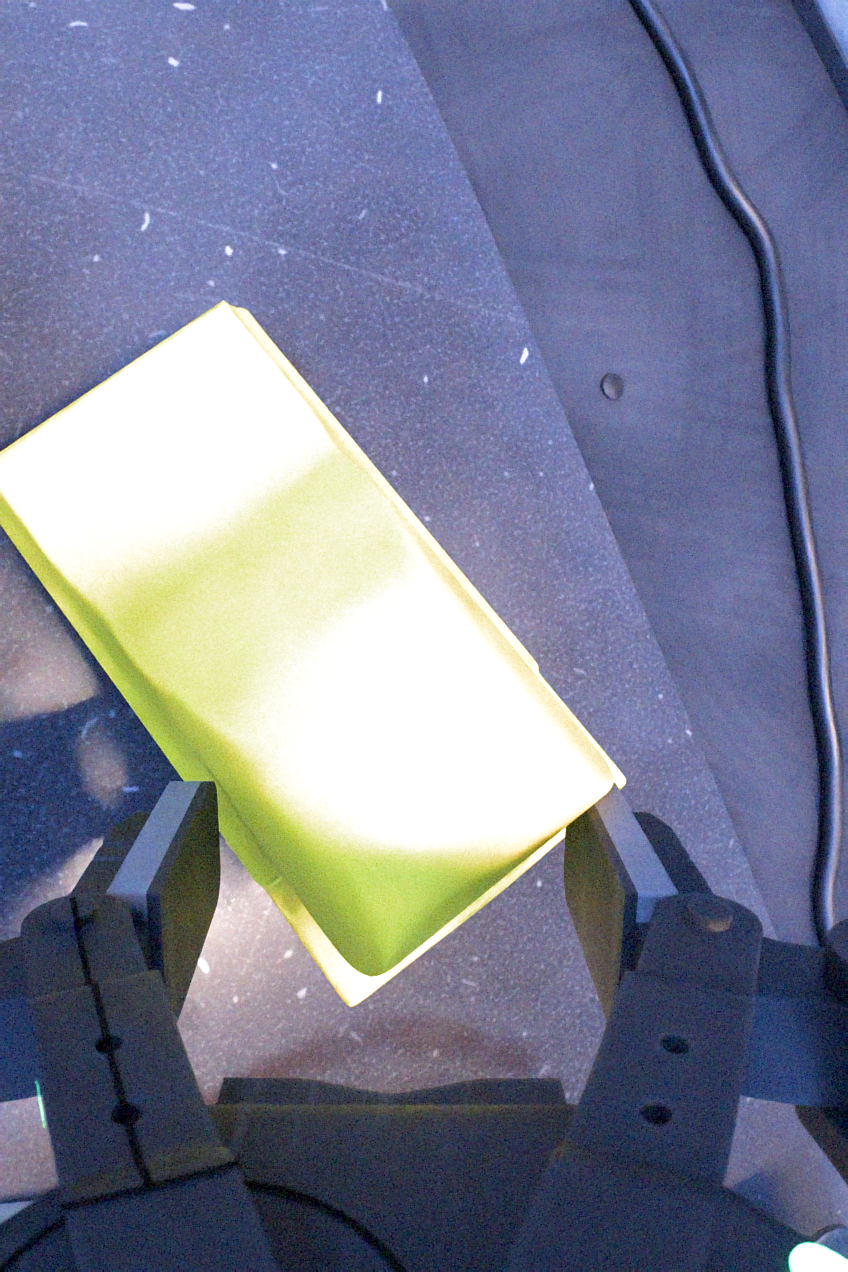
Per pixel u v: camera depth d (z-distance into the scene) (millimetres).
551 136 277
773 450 308
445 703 125
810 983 102
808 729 311
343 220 246
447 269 258
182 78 230
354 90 249
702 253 299
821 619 305
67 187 218
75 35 219
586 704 272
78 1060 77
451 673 127
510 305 266
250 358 189
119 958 99
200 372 189
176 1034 80
